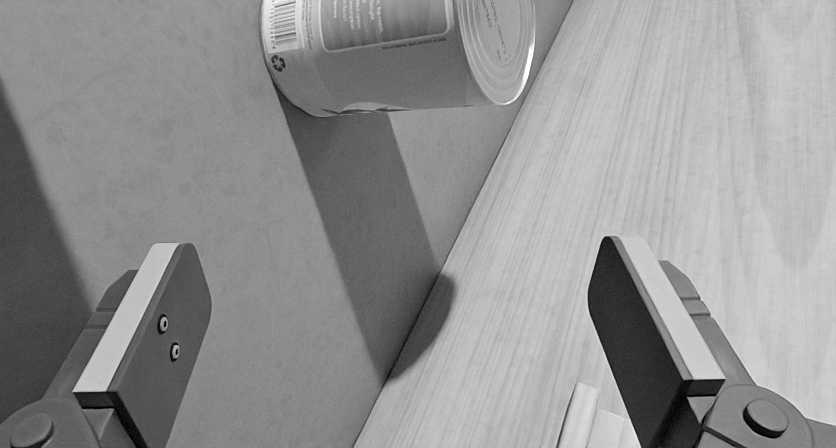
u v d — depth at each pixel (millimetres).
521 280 353
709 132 382
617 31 526
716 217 329
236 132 234
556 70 517
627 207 363
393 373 340
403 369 339
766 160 345
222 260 232
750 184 337
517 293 347
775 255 297
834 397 238
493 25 211
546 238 371
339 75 229
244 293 243
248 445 249
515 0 228
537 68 528
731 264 303
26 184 168
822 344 255
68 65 176
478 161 430
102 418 79
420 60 204
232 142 233
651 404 90
